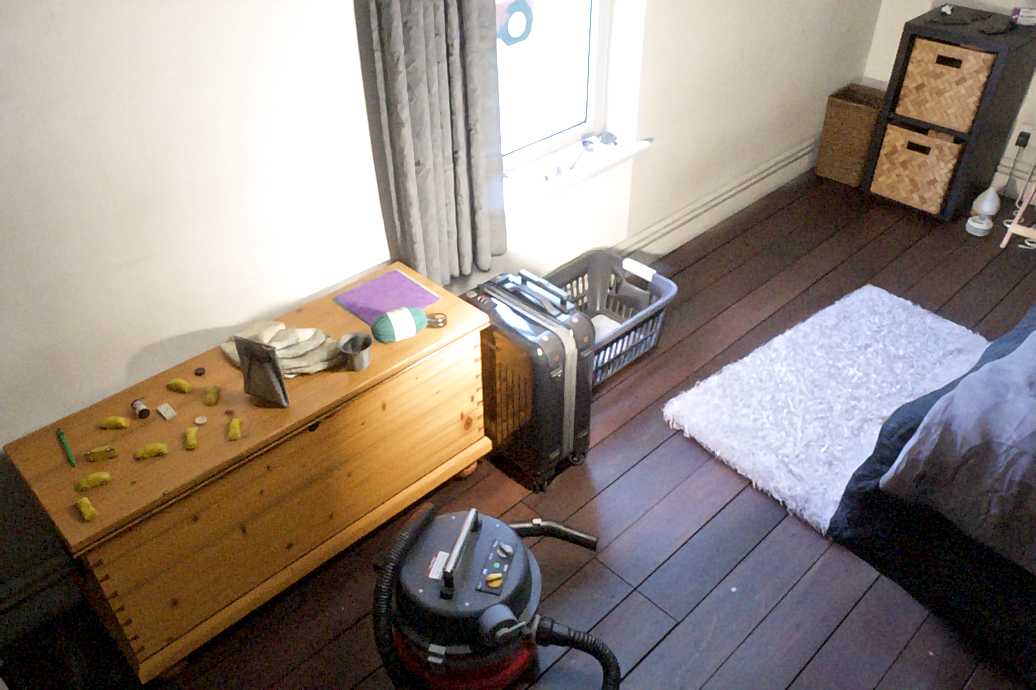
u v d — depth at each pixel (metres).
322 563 2.093
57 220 1.679
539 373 2.102
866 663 1.956
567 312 2.195
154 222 1.826
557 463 2.484
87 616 2.074
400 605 1.795
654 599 2.101
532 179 2.731
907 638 2.008
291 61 1.889
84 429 1.793
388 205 2.281
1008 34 3.249
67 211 1.685
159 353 1.978
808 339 2.884
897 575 1.967
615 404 2.694
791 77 3.566
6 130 1.544
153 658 1.836
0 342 1.705
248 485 1.818
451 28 2.004
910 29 3.383
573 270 2.939
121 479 1.675
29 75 1.532
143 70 1.670
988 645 1.868
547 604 2.092
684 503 2.355
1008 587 1.781
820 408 2.612
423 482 2.256
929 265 3.351
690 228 3.475
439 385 2.137
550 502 2.362
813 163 4.051
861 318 2.976
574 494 2.385
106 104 1.649
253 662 1.970
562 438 2.310
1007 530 1.681
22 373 1.766
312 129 2.006
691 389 2.660
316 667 1.958
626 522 2.301
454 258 2.387
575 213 2.900
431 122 2.107
